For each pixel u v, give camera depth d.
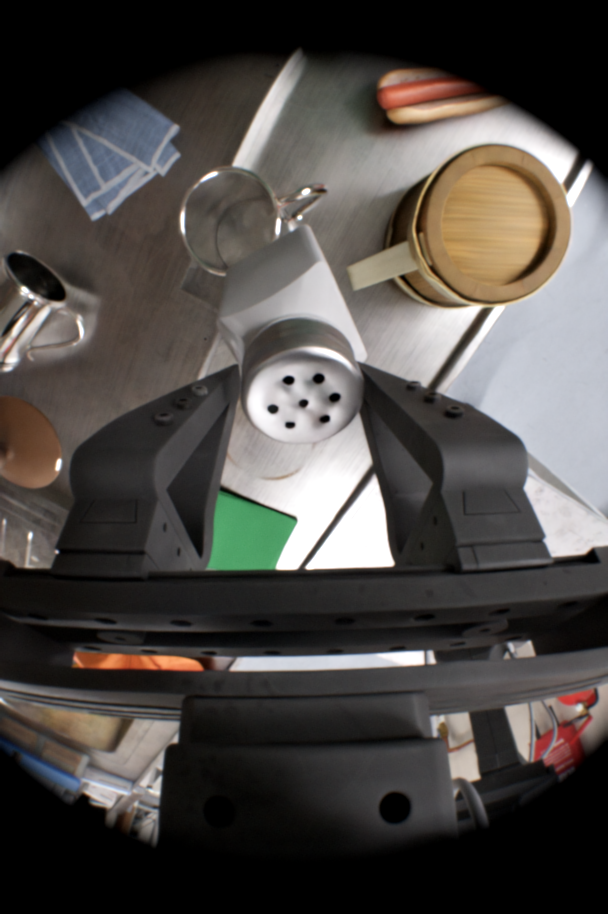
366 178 0.287
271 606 0.062
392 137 0.271
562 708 1.191
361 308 0.334
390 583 0.065
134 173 0.290
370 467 0.403
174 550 0.085
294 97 0.261
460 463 0.073
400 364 0.353
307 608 0.062
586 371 1.177
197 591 0.064
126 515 0.073
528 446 1.313
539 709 1.276
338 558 0.619
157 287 0.337
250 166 0.288
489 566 0.066
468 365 1.206
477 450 0.074
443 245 0.203
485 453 0.074
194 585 0.065
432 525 0.081
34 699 0.061
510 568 0.067
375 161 0.280
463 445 0.075
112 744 0.804
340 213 0.301
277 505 0.434
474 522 0.071
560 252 0.198
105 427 0.085
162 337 0.357
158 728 0.696
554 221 0.193
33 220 0.313
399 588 0.064
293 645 0.080
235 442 0.402
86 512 0.074
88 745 0.786
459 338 0.338
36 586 0.064
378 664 1.897
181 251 0.320
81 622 0.067
